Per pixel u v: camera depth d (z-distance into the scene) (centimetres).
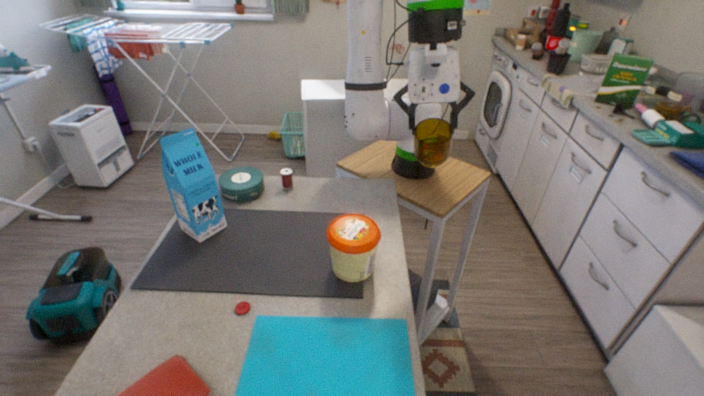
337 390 60.4
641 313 139.8
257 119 335.9
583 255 172.8
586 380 156.5
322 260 84.2
